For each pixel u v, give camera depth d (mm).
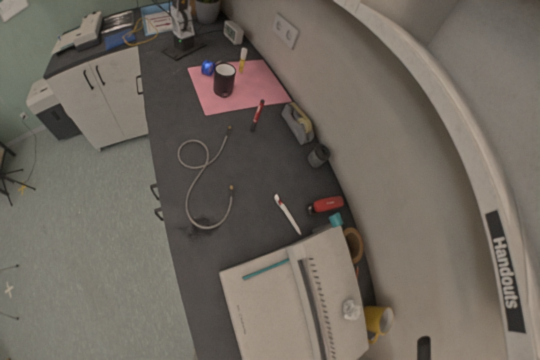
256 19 740
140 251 1321
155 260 1299
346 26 334
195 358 823
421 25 103
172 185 551
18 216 1385
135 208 1445
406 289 277
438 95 66
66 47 921
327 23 393
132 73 1052
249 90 704
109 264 1276
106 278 1235
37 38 958
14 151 1682
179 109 662
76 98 1050
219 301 432
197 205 529
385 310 321
